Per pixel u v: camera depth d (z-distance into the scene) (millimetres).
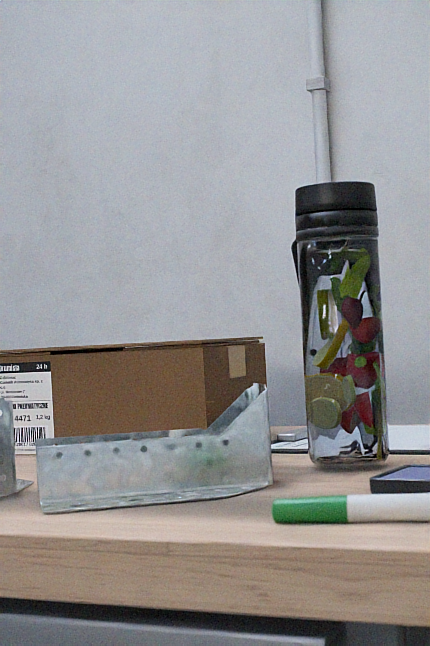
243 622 593
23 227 1592
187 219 1475
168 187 1487
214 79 1455
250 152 1433
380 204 1357
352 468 848
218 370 1043
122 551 602
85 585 613
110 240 1528
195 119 1468
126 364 1039
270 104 1420
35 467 969
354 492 723
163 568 591
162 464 749
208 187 1460
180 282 1480
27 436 1081
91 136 1539
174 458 751
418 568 530
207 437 757
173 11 1480
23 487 822
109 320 1530
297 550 557
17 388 1085
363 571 542
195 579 583
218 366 1044
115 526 639
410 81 1339
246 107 1435
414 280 1340
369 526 596
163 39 1488
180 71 1477
